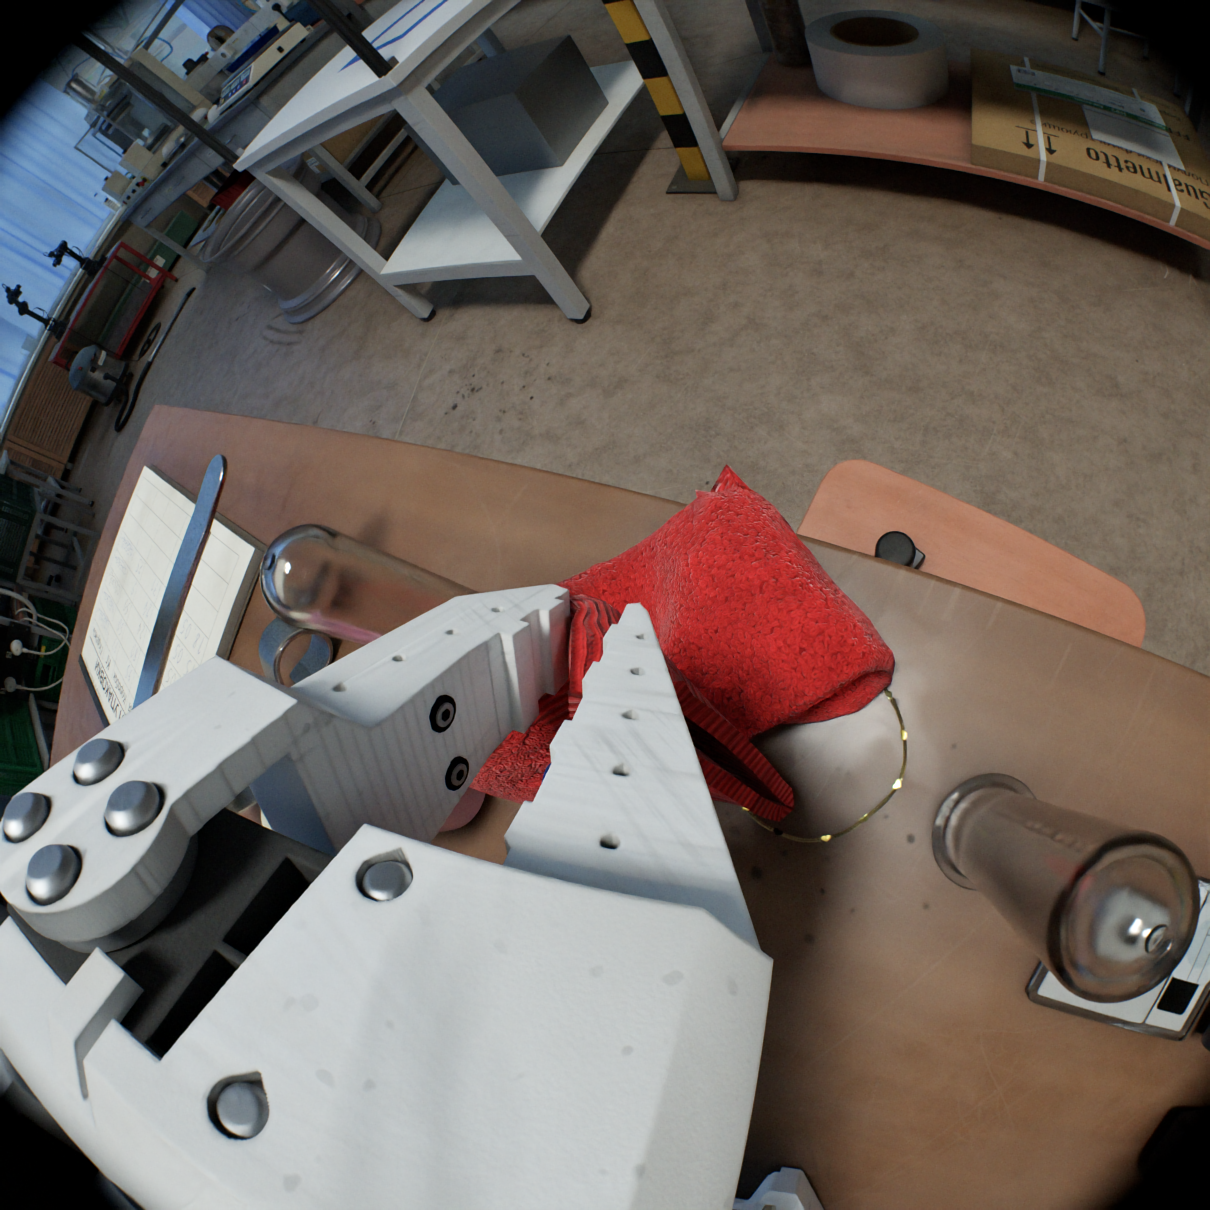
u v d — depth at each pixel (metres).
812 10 1.297
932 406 0.894
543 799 0.054
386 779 0.064
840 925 0.154
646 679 0.074
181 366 2.398
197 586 0.322
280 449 0.327
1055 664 0.145
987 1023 0.125
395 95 0.631
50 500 2.389
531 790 0.145
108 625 0.392
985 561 0.411
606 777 0.057
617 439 1.129
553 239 1.371
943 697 0.158
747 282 1.100
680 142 1.108
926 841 0.150
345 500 0.284
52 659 1.933
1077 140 0.638
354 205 1.995
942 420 0.882
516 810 0.205
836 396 0.970
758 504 0.174
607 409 1.156
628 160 1.357
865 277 0.996
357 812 0.059
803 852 0.164
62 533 2.953
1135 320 0.740
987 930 0.134
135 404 2.676
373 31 0.819
